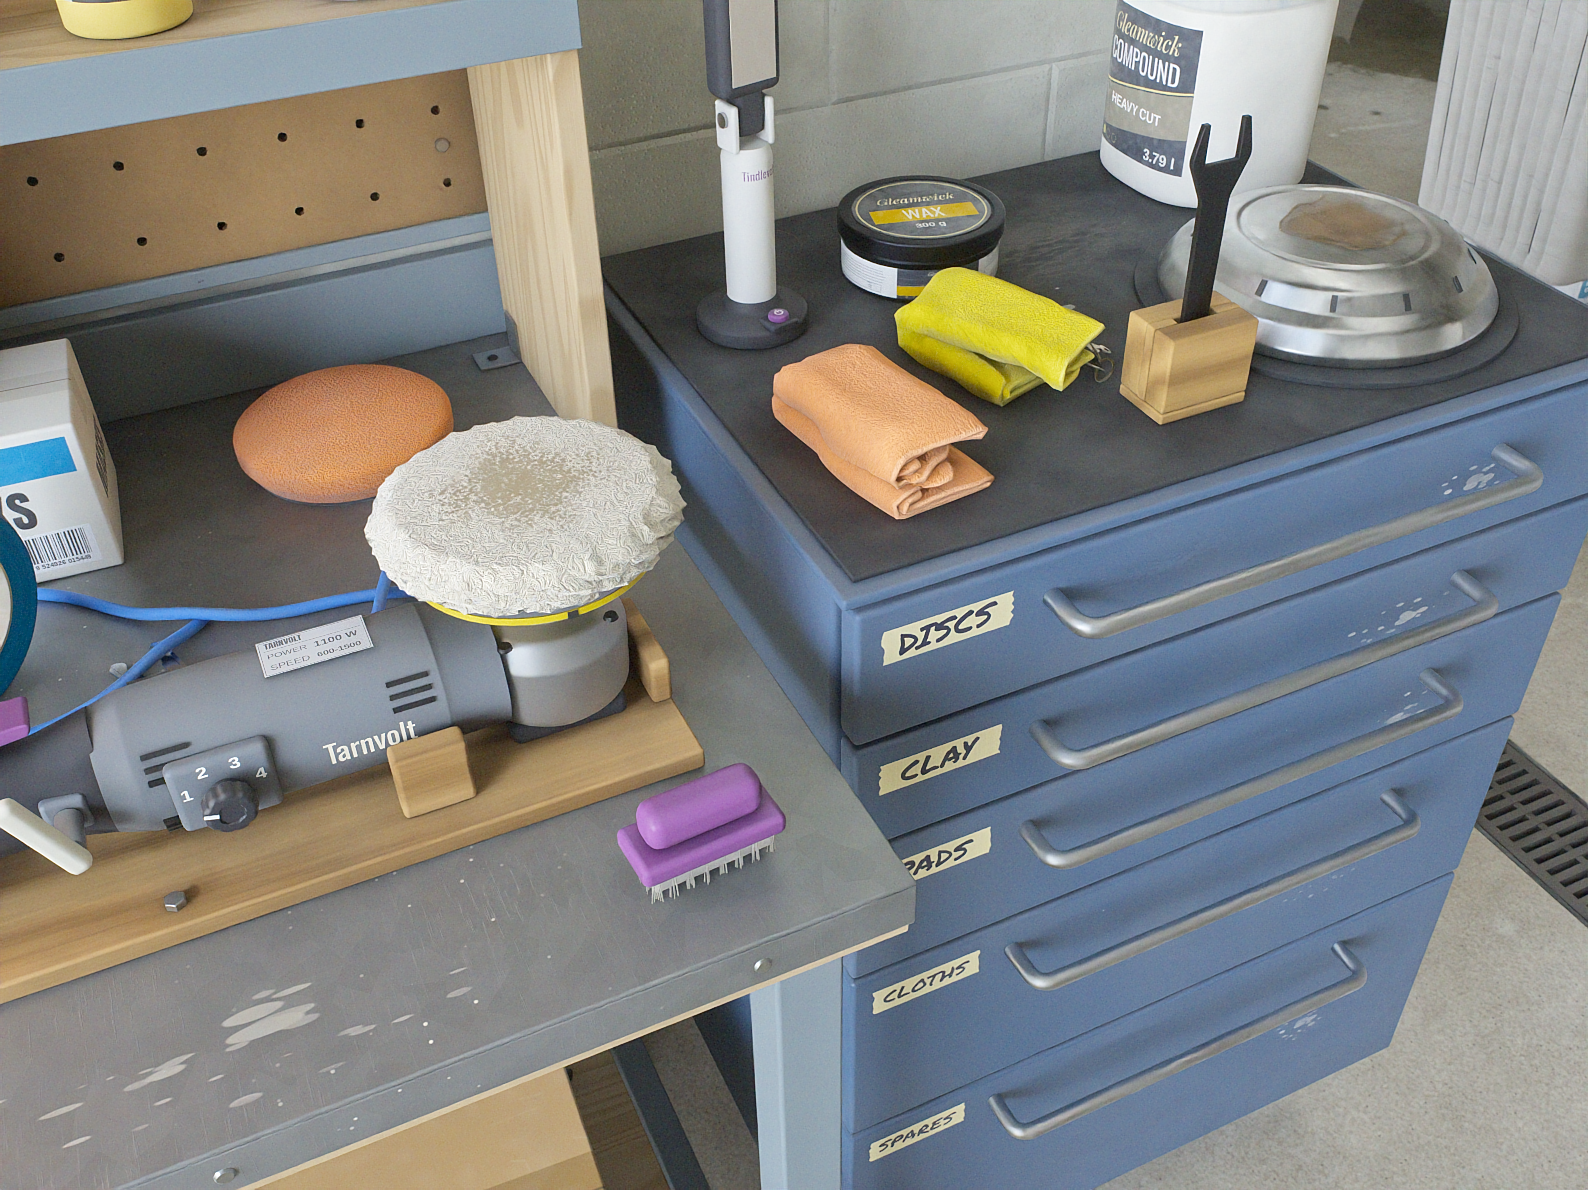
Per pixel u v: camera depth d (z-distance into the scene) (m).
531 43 0.790
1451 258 0.983
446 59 0.776
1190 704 0.986
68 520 0.879
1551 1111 1.605
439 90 0.999
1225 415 0.925
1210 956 1.198
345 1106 0.620
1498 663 1.131
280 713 0.690
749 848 0.708
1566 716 2.079
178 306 1.019
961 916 1.012
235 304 1.027
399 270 1.064
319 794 0.738
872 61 1.153
